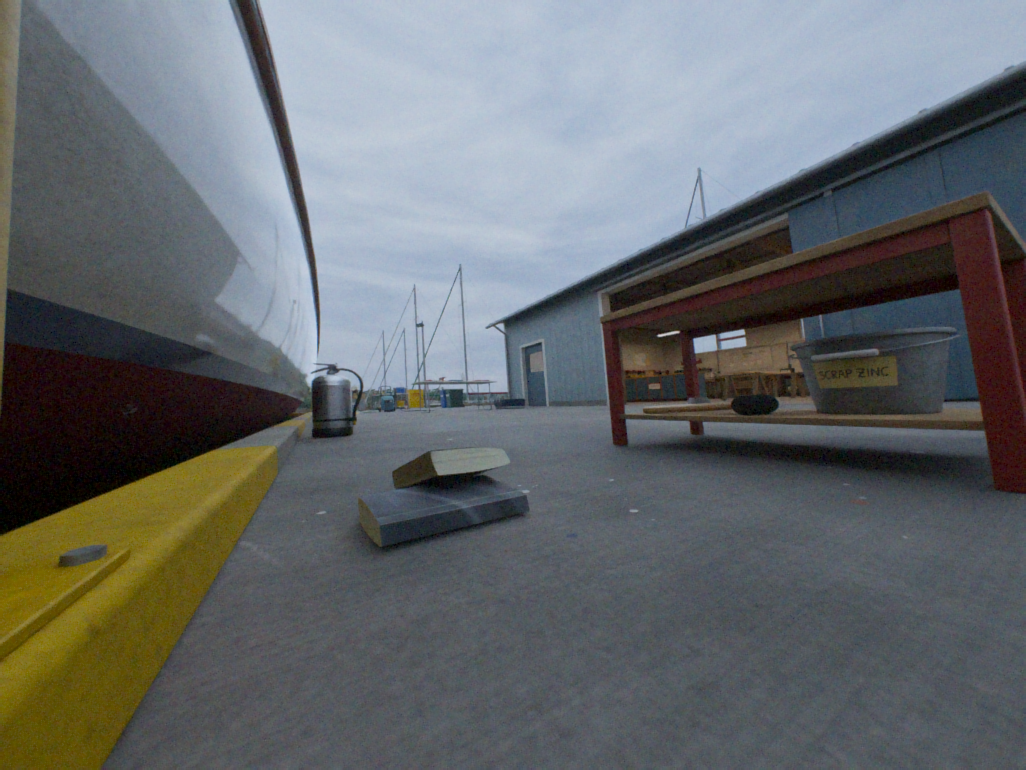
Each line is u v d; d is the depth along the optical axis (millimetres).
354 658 190
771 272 661
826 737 137
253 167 947
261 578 285
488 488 438
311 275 2241
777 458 716
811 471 590
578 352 7009
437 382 6051
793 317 956
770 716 147
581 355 6921
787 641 191
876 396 629
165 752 141
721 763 129
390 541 327
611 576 267
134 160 575
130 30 509
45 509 1355
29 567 152
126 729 152
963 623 200
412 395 14799
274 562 314
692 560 288
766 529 348
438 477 443
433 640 202
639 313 932
